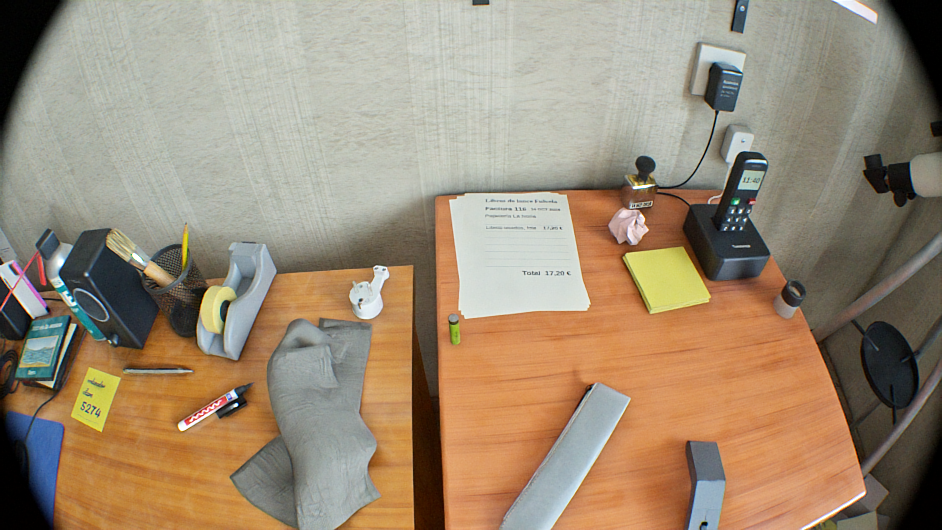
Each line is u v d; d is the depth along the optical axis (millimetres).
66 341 482
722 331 501
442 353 494
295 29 474
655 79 559
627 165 670
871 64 483
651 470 395
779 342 484
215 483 397
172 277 495
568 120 609
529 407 449
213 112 540
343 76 534
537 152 647
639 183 616
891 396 534
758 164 475
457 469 406
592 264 577
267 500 388
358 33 492
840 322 675
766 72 535
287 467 417
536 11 487
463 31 504
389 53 518
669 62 537
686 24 491
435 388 1139
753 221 773
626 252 590
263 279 562
